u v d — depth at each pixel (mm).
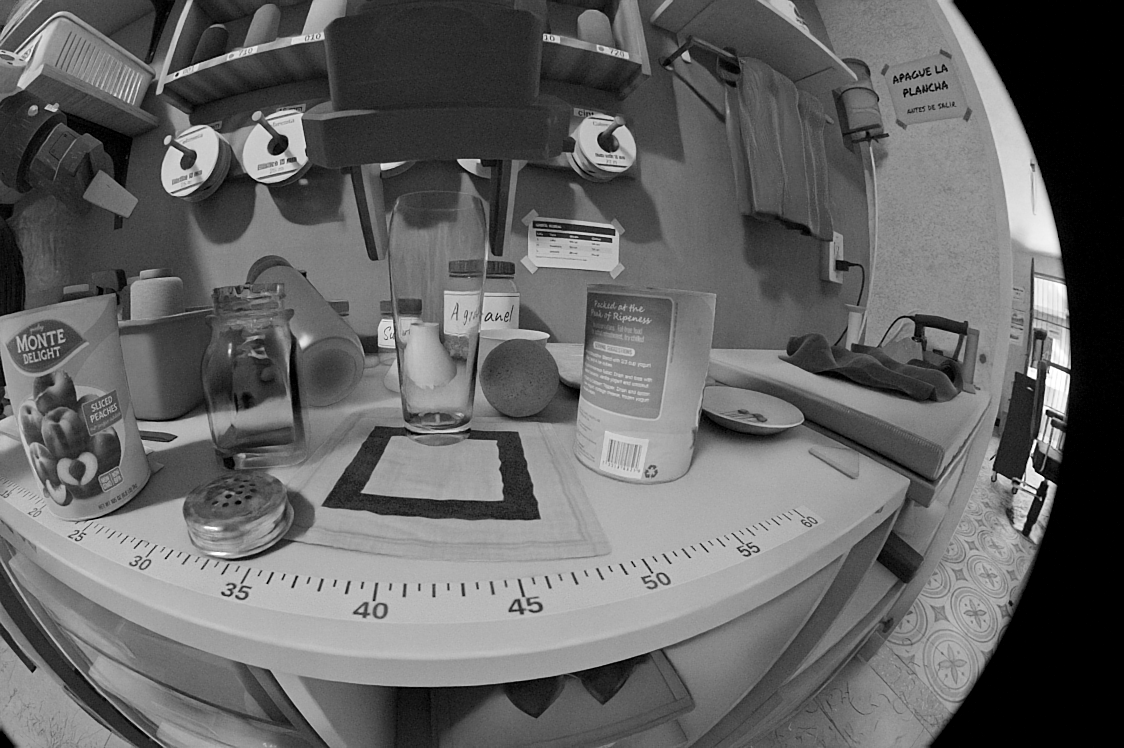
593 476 183
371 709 211
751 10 284
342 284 494
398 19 87
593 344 184
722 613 91
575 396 325
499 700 256
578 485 173
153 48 336
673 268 532
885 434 159
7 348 62
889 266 508
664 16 393
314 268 485
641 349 160
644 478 170
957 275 273
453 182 477
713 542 117
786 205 413
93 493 97
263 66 348
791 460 173
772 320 572
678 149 488
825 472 149
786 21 264
